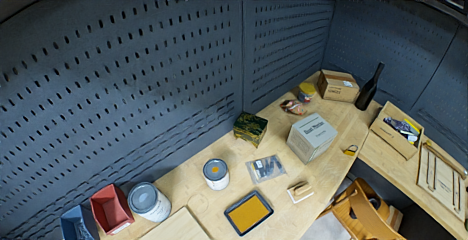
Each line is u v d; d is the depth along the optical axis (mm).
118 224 453
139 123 463
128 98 400
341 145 727
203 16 410
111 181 491
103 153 422
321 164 669
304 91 882
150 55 380
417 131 633
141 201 468
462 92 427
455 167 473
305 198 575
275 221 527
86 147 374
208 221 539
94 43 275
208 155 735
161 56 401
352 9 771
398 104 804
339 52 998
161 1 319
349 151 670
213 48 495
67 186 372
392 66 744
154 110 477
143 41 348
